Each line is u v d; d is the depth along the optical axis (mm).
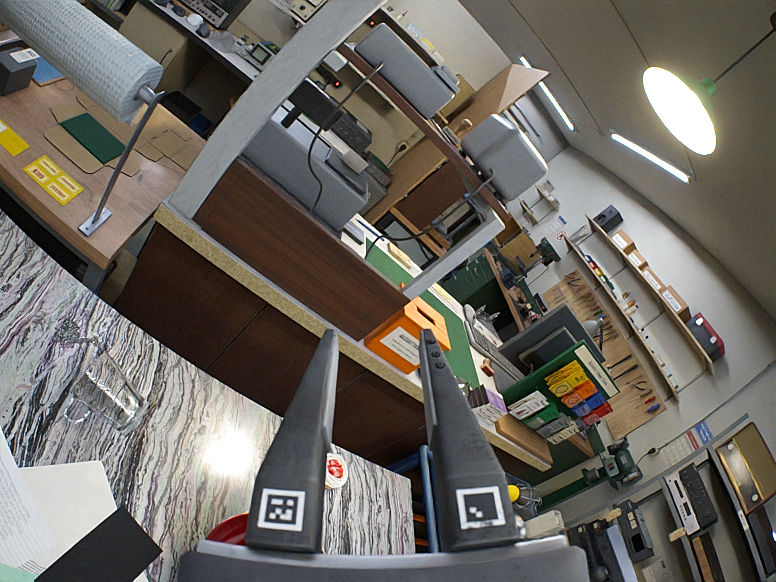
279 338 865
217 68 2347
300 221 671
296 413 124
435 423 123
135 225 712
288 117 739
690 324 2425
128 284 746
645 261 3082
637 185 3686
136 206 741
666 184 2838
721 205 2014
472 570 79
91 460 348
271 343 873
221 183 613
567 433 1284
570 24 2199
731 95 1155
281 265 724
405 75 598
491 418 1099
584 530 2036
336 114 741
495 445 1153
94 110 749
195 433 505
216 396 578
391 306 799
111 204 679
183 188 608
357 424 1084
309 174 803
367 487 707
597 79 2613
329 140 2207
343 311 800
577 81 3064
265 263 719
